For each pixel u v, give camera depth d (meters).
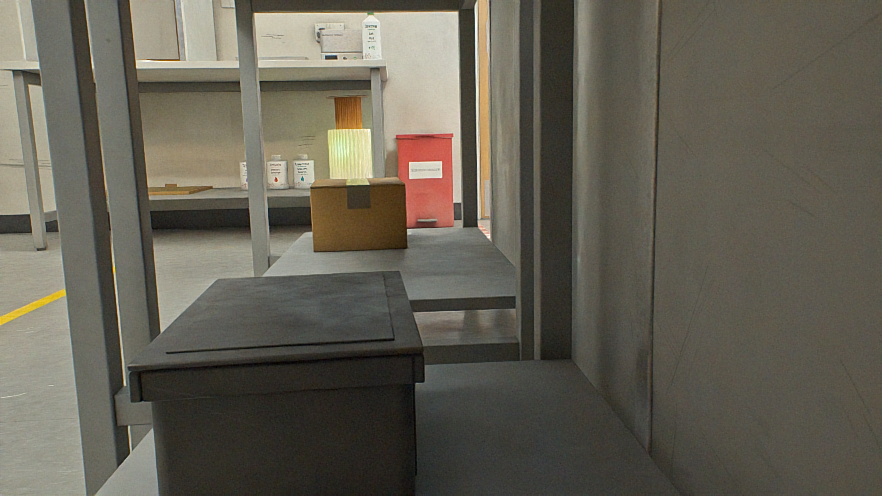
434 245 1.535
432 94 3.807
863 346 0.386
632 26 0.736
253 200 1.788
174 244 3.211
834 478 0.417
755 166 0.493
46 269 2.630
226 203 3.818
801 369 0.446
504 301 1.029
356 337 0.514
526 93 0.945
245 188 3.462
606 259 0.853
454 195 3.900
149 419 0.839
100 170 0.816
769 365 0.484
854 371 0.395
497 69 1.702
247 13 1.718
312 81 3.679
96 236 0.799
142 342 0.960
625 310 0.787
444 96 3.813
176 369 0.478
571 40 0.801
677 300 0.639
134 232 0.937
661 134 0.664
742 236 0.515
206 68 3.001
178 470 0.493
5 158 3.703
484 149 3.874
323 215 1.463
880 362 0.374
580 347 0.992
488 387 0.765
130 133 0.917
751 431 0.513
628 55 0.750
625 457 0.594
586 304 0.952
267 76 3.403
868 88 0.376
